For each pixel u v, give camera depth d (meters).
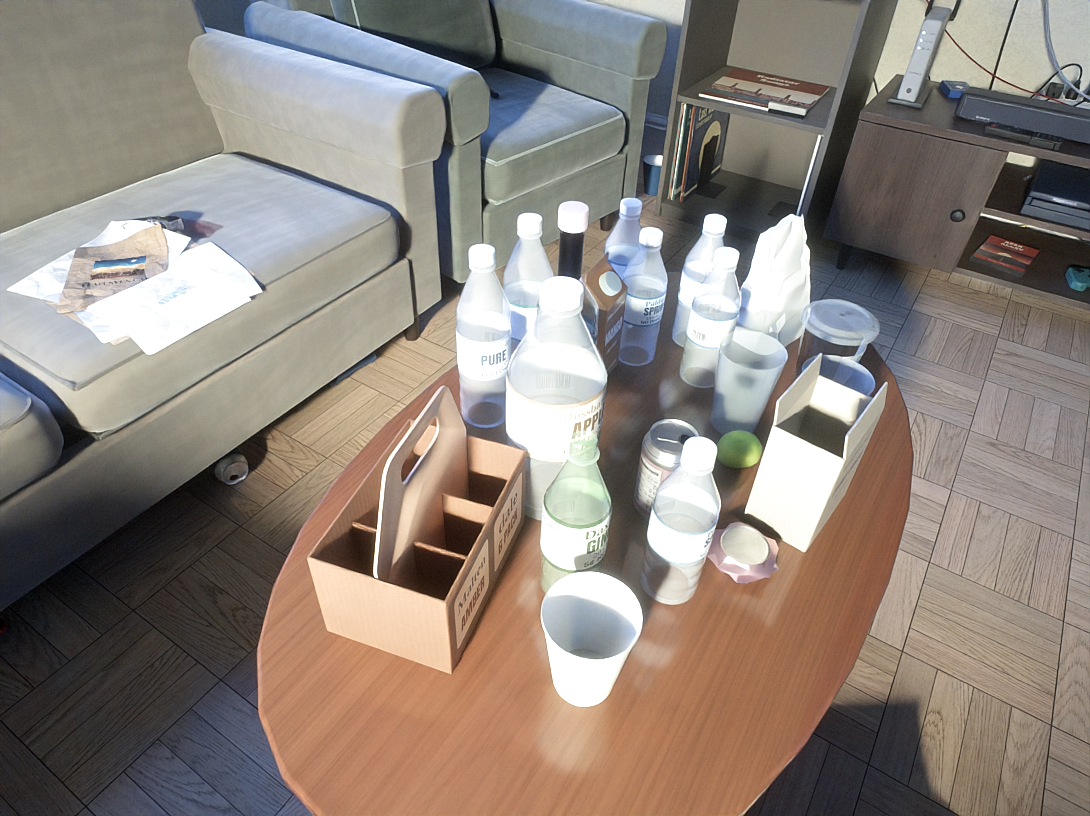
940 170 1.911
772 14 2.324
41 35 1.474
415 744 0.664
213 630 1.255
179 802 1.047
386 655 0.729
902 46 2.237
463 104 1.620
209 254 1.365
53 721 1.129
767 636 0.759
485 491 0.847
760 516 0.859
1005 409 1.772
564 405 0.743
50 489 1.141
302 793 0.630
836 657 0.743
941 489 1.563
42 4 1.465
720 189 2.552
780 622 0.772
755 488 0.842
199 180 1.603
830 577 0.818
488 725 0.679
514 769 0.650
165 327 1.208
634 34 1.985
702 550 0.727
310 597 0.777
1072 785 1.106
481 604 0.758
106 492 1.229
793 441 0.774
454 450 0.772
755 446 0.916
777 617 0.777
